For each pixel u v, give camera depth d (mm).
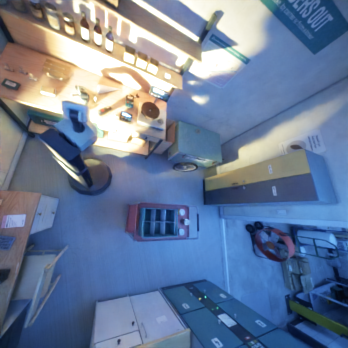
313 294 3446
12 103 1621
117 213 2219
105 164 2120
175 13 1173
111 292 1936
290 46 1369
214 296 2001
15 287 1282
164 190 2667
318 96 1851
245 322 1541
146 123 1704
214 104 2136
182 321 1574
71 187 1894
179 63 1567
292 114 2097
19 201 1234
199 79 1745
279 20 1190
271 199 1767
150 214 1629
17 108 1713
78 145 845
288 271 3366
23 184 1830
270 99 2003
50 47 1427
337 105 1677
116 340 1272
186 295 1998
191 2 1108
